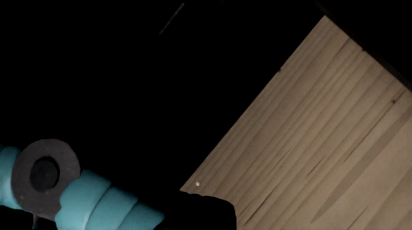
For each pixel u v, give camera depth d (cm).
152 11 222.1
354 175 70.7
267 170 78.8
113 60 236.6
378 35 72.8
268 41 223.2
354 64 76.1
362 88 74.1
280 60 216.4
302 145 76.8
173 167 231.0
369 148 70.7
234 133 84.6
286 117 79.9
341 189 71.1
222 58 235.1
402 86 70.8
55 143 18.4
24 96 233.4
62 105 243.4
